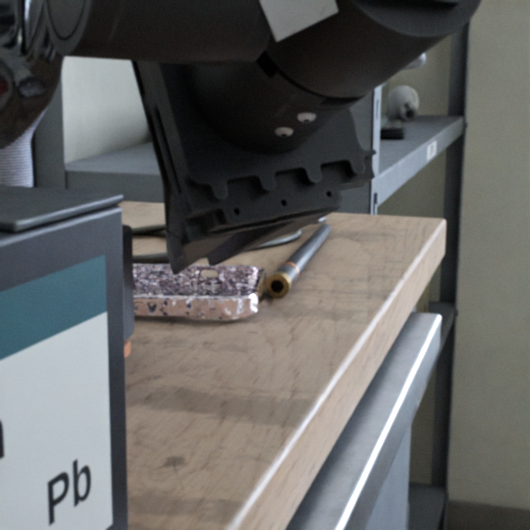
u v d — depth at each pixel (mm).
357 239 712
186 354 448
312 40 302
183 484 317
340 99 338
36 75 712
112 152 1247
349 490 406
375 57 300
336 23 291
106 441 256
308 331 485
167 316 509
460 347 2081
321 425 396
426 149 1403
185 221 385
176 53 279
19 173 734
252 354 449
